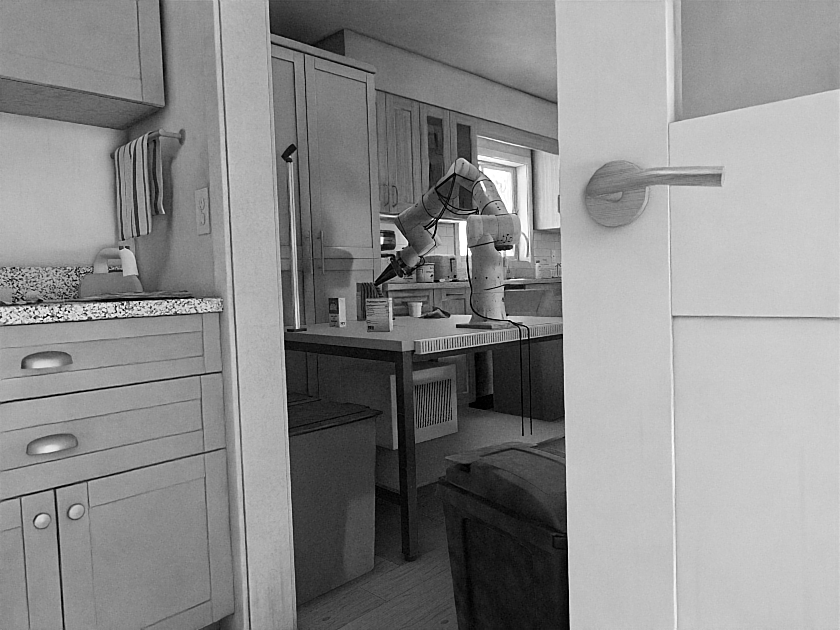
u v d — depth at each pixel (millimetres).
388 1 3197
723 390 537
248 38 1453
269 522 1507
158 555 1365
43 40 1410
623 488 602
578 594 644
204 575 1445
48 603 1201
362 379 2574
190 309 1385
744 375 524
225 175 1418
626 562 605
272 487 1512
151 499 1353
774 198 498
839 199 468
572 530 645
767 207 501
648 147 565
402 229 2778
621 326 594
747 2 627
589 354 619
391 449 2455
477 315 2294
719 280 530
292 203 2421
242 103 1443
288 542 1547
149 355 1348
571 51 613
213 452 1450
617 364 599
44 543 1195
